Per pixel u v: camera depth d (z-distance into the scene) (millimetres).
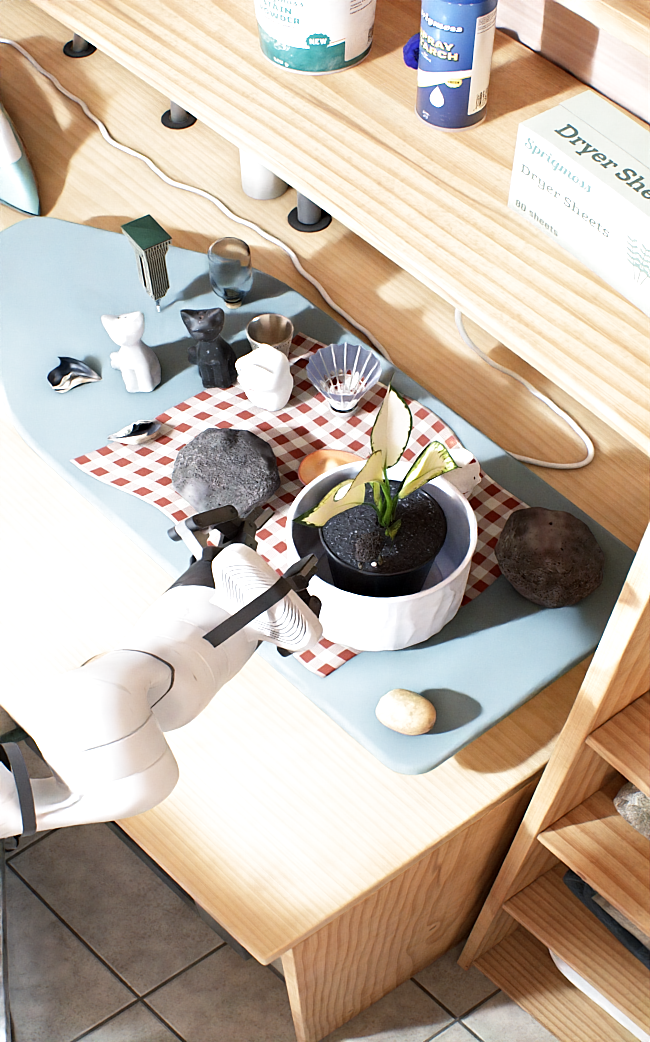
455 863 1616
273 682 1527
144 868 2346
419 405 1589
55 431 1577
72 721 934
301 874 1427
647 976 1769
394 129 1308
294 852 1438
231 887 1421
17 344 1633
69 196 1847
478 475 1484
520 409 1686
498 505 1530
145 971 2261
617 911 1722
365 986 2001
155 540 1513
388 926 1684
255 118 1316
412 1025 2216
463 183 1276
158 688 1013
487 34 1206
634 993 1758
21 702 1517
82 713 935
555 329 1199
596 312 1207
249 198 1842
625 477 1642
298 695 1520
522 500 1533
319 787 1471
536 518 1442
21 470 1651
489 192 1271
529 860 1649
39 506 1629
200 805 1462
